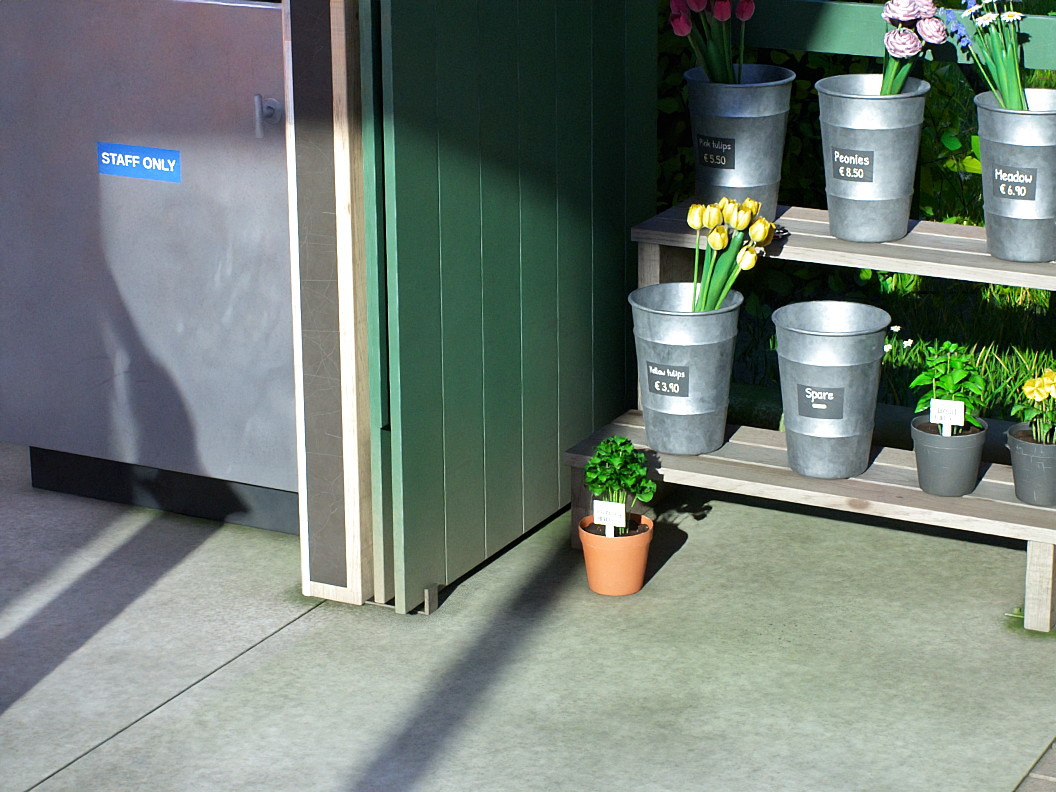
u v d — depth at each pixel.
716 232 4.230
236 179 4.280
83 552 4.436
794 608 4.176
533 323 4.382
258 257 4.298
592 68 4.460
